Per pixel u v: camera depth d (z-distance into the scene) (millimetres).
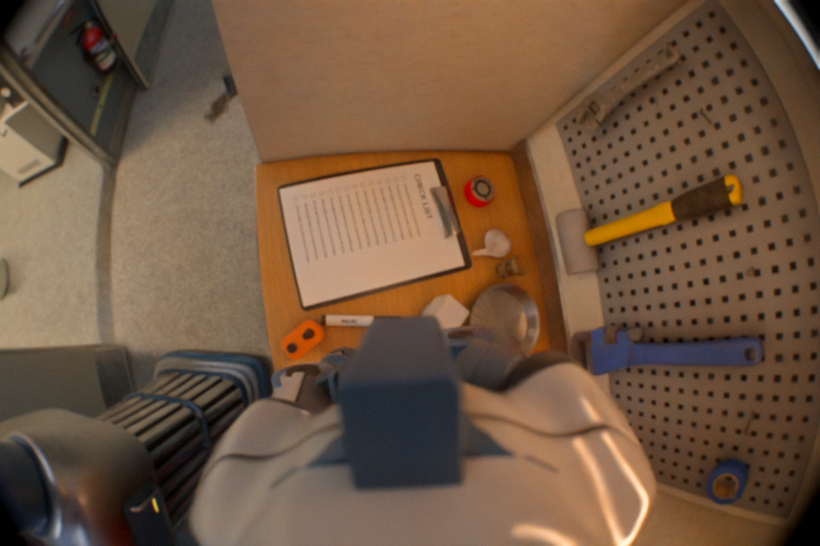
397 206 579
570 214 451
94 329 1065
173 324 1197
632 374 407
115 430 357
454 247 594
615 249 430
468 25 292
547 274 605
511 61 362
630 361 369
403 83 396
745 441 189
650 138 324
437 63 360
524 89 431
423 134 552
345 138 520
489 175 641
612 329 401
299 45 286
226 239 1311
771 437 150
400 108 458
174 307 1209
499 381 82
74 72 642
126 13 793
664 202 326
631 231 357
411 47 324
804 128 99
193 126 1326
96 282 1098
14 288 876
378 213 569
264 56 287
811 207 114
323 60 321
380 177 579
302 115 426
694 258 291
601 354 418
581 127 448
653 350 330
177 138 1297
